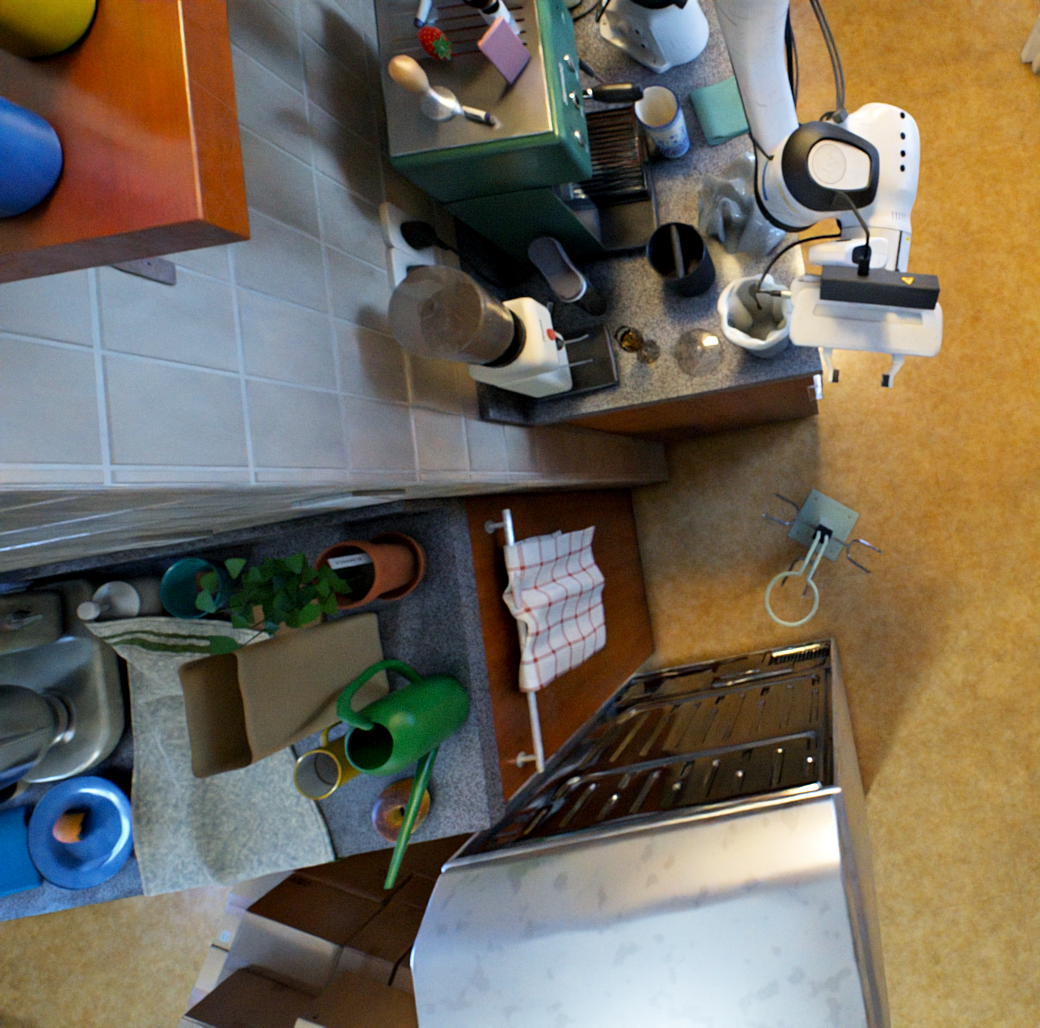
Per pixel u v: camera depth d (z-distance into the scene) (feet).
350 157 2.227
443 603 3.016
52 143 1.001
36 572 2.709
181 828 2.914
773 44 1.804
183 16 1.045
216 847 2.878
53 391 1.231
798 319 2.021
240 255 1.707
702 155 3.212
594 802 3.250
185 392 1.490
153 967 5.513
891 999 5.477
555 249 2.774
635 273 3.158
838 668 5.043
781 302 2.776
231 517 2.220
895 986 5.487
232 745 2.415
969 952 5.510
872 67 6.239
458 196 2.372
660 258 3.014
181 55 1.034
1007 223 6.095
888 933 5.525
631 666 5.084
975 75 6.230
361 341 2.115
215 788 2.922
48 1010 5.483
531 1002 2.516
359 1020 3.711
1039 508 5.851
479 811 2.931
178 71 1.031
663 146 3.067
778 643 5.747
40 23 0.984
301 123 2.021
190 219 1.010
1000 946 5.514
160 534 2.333
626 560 5.418
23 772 2.636
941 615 5.767
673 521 5.847
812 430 5.920
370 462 2.054
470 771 2.947
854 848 2.956
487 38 1.949
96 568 2.829
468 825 2.926
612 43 3.247
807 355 3.119
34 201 0.999
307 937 3.999
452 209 2.459
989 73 6.231
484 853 2.894
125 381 1.364
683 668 5.522
